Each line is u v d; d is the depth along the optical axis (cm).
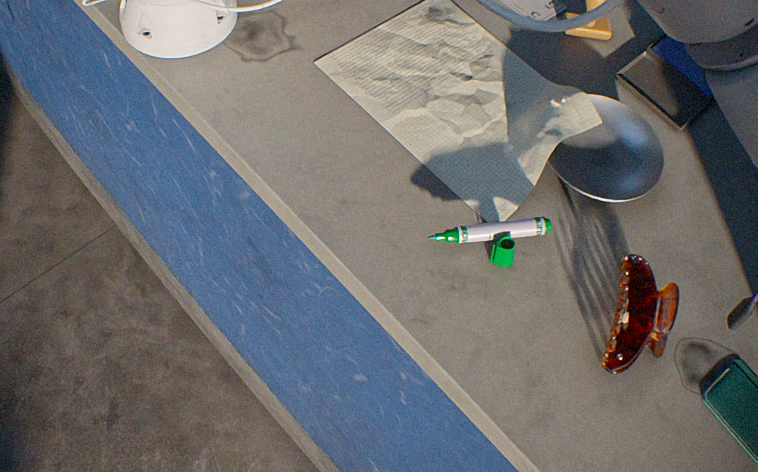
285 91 95.5
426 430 100.2
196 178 120.0
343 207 87.1
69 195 203.3
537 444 73.5
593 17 30.9
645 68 97.4
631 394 75.7
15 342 182.4
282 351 136.1
